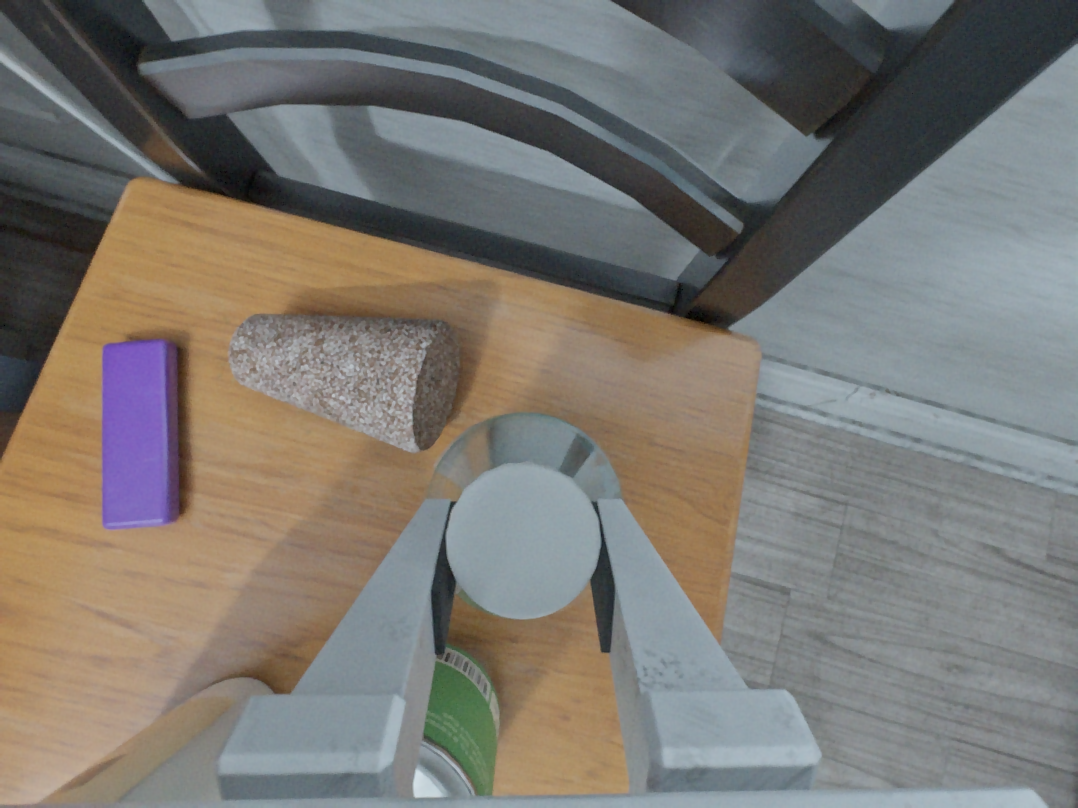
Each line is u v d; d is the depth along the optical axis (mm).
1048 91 270
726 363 332
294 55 258
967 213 374
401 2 329
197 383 321
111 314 324
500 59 353
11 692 300
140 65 262
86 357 320
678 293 370
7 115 691
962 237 401
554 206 527
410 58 255
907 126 176
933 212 383
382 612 105
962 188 352
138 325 323
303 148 554
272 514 314
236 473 316
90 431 316
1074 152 301
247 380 290
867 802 69
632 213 499
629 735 99
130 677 302
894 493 942
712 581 318
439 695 240
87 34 236
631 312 334
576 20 306
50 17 226
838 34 171
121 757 217
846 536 931
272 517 314
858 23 170
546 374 328
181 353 322
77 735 298
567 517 119
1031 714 909
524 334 330
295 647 307
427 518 134
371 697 84
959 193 357
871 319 579
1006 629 923
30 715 299
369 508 316
